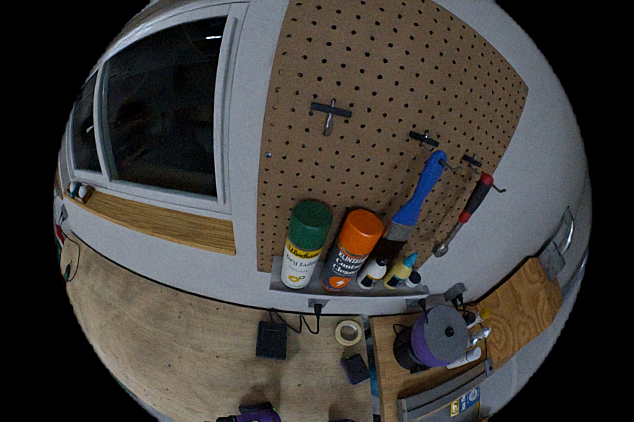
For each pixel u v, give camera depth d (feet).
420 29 0.540
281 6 0.532
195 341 1.731
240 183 1.153
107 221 1.331
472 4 0.342
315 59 0.668
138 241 1.537
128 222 1.317
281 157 0.970
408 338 2.097
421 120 0.845
